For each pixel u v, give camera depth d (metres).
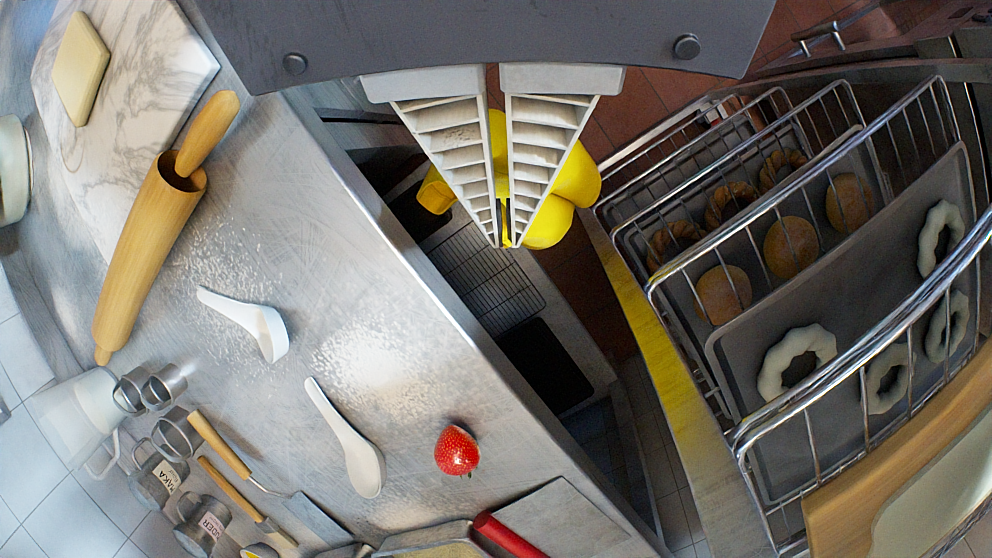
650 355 0.226
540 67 0.088
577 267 1.216
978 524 0.179
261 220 0.305
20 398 0.318
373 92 0.095
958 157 0.202
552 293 1.065
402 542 0.413
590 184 0.404
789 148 0.551
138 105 0.259
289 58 0.071
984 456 0.107
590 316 1.270
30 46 0.244
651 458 0.883
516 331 1.079
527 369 1.121
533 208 0.157
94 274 0.366
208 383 0.391
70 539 0.287
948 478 0.116
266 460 0.426
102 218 0.312
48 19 0.229
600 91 0.094
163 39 0.234
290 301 0.330
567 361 1.088
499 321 1.115
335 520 0.453
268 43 0.068
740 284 0.443
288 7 0.061
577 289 1.242
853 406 0.330
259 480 0.448
